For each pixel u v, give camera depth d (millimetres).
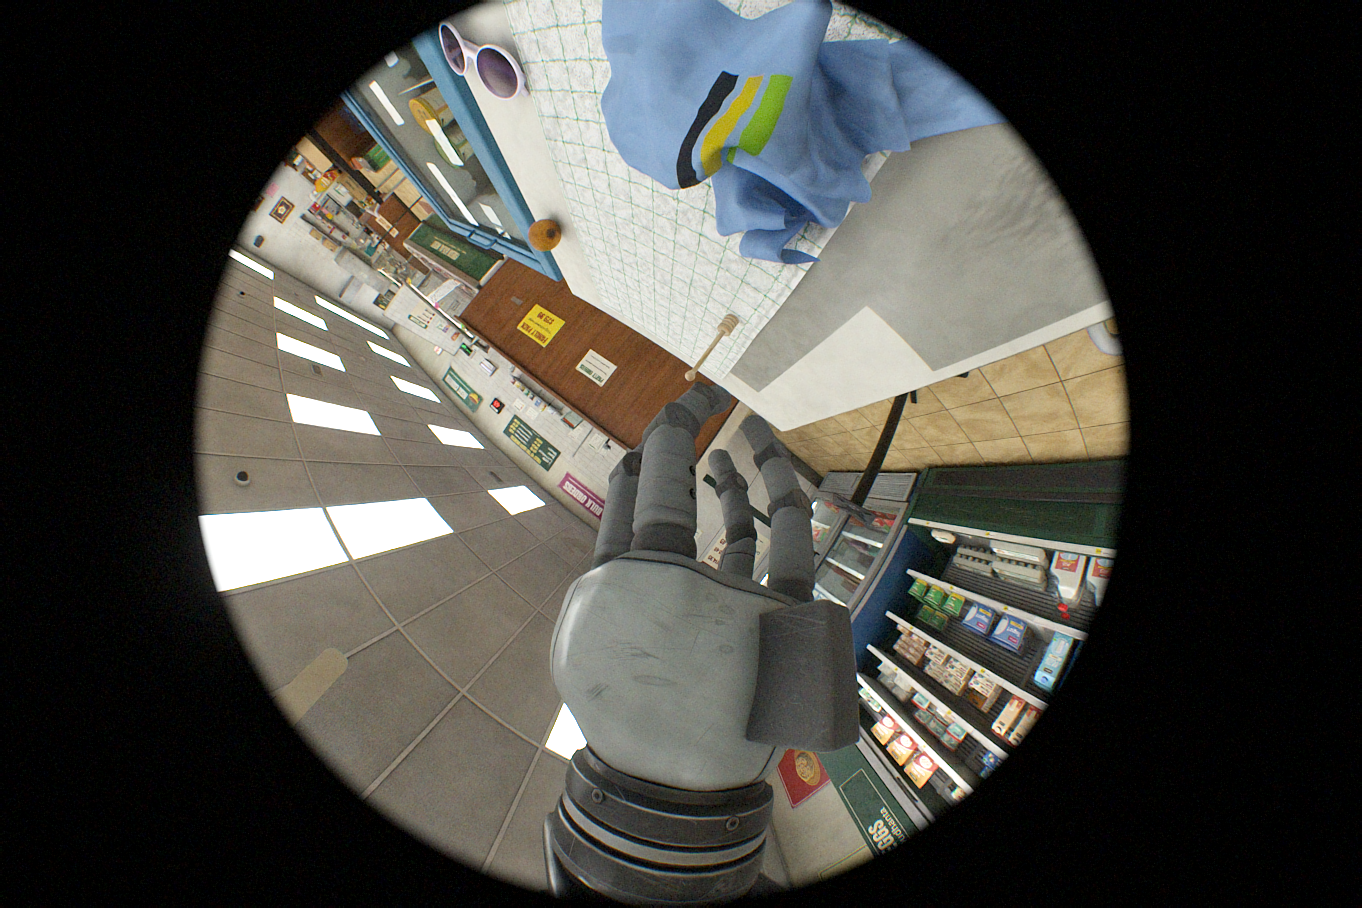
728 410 2088
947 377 164
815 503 2701
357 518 1333
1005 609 517
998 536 652
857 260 150
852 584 1797
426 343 5757
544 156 207
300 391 1443
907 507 1401
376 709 500
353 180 569
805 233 157
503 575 2278
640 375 2123
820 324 237
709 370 522
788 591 80
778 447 139
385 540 1443
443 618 1344
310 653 420
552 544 3575
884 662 1001
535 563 2863
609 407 2096
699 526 3084
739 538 138
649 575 55
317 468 1232
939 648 740
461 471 3403
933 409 1016
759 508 3101
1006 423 659
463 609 1556
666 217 226
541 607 2238
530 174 247
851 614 1327
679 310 388
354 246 3324
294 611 480
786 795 914
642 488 82
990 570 761
